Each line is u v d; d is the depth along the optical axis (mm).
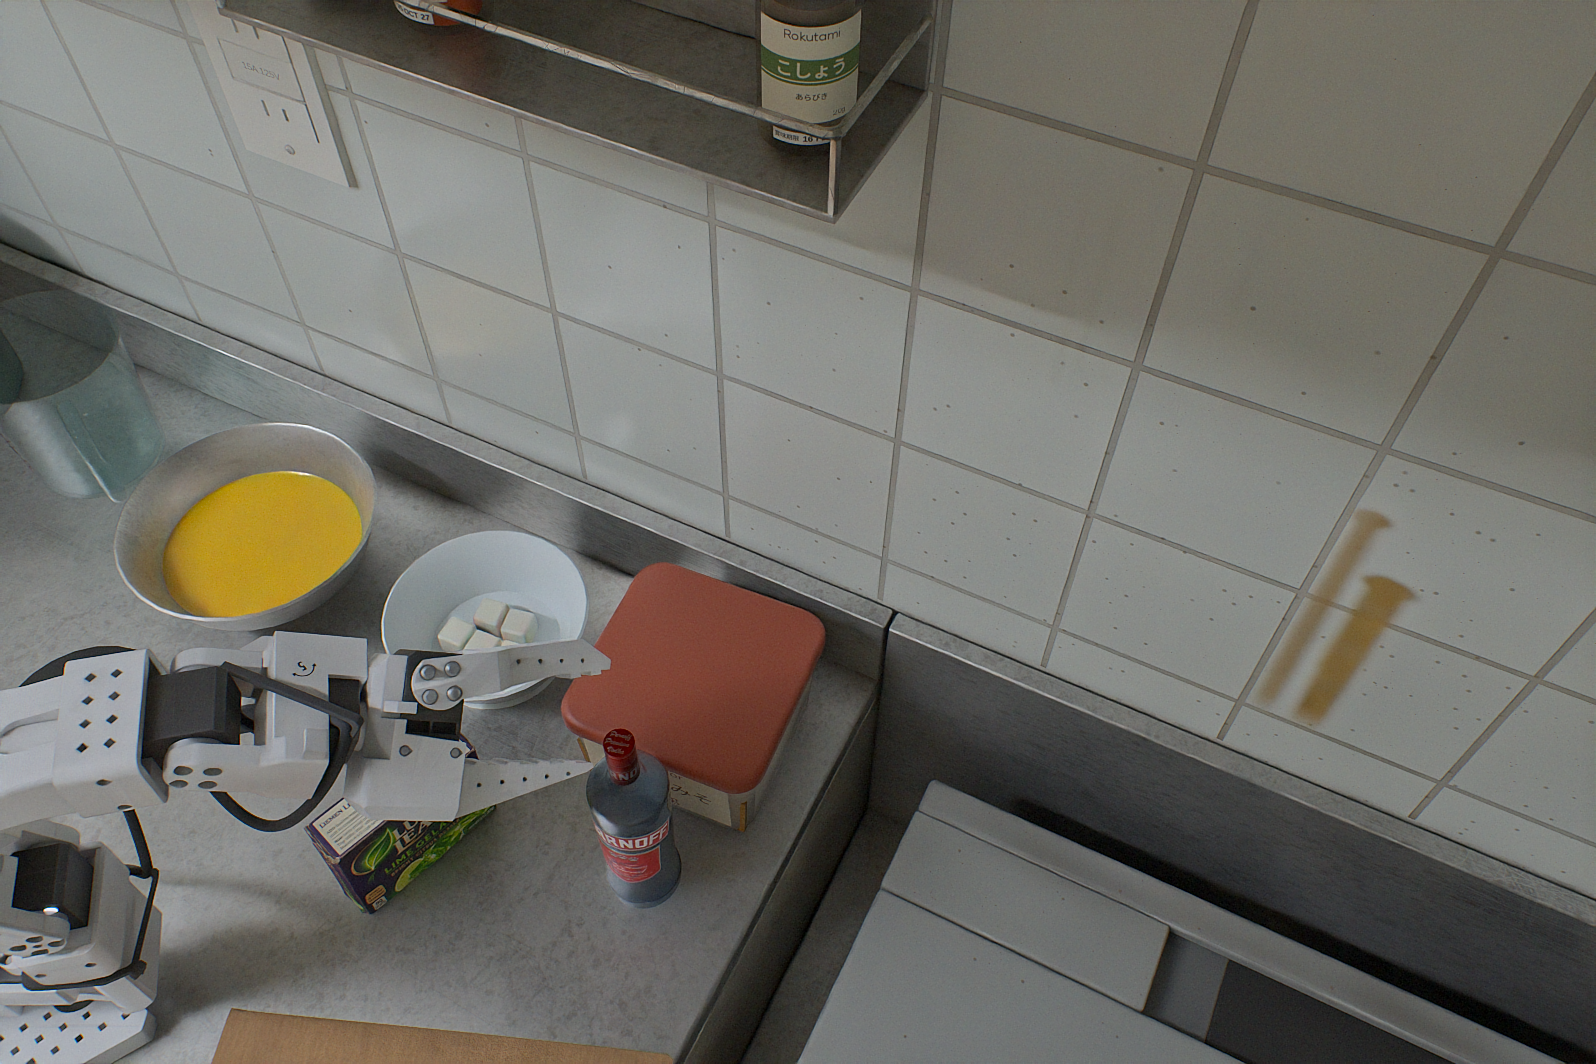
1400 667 608
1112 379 558
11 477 885
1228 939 703
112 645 808
